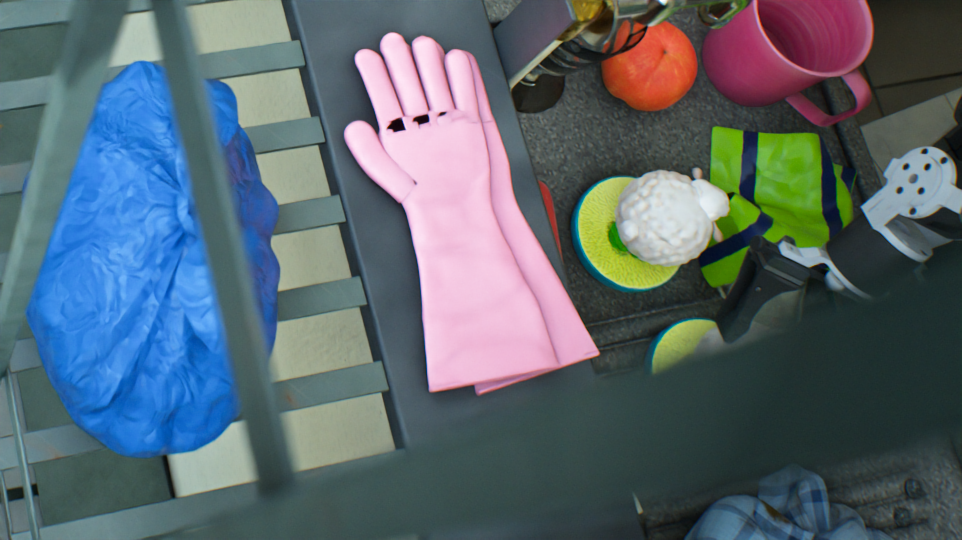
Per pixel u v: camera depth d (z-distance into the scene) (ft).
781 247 3.696
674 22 4.542
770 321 0.292
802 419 0.283
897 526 4.101
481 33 3.467
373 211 3.260
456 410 3.134
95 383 2.711
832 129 4.509
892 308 0.254
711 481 0.320
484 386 3.153
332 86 3.349
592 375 3.217
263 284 2.758
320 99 3.333
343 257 3.459
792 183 4.316
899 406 0.255
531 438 0.404
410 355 3.158
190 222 2.594
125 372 2.691
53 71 6.488
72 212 2.771
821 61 4.391
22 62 6.476
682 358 0.323
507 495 0.425
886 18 7.488
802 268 3.708
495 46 3.463
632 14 3.247
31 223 1.518
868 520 4.083
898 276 0.254
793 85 4.250
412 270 3.227
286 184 3.827
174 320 2.651
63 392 2.817
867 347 0.261
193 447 2.841
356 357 3.472
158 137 2.781
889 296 0.254
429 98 3.342
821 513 4.005
